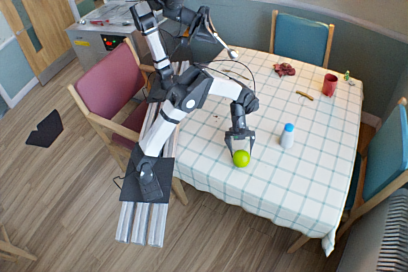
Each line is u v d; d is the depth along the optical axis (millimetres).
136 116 1599
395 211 719
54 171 1958
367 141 1731
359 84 1145
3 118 2747
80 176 1891
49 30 2779
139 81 1625
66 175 1913
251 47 2034
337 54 1608
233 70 1334
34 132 2368
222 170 924
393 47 1244
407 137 699
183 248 1421
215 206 1594
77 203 1714
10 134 2450
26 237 1498
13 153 2203
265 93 1178
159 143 771
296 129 1005
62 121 2416
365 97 1699
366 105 1742
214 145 1008
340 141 928
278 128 1022
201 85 685
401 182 647
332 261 1188
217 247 1401
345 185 794
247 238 1414
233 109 902
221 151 983
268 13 1699
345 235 1283
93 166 1947
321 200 777
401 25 1101
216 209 1579
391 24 1145
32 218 1627
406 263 560
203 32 767
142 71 1659
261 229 1439
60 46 3075
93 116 1332
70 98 2683
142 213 799
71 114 2469
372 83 1568
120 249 1444
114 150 1560
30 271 1293
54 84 3007
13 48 2560
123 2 2136
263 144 978
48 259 1374
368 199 868
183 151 1008
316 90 1150
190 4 2009
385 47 1291
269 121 1055
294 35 1493
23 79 2919
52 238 1502
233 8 1829
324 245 765
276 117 1065
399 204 722
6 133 2484
